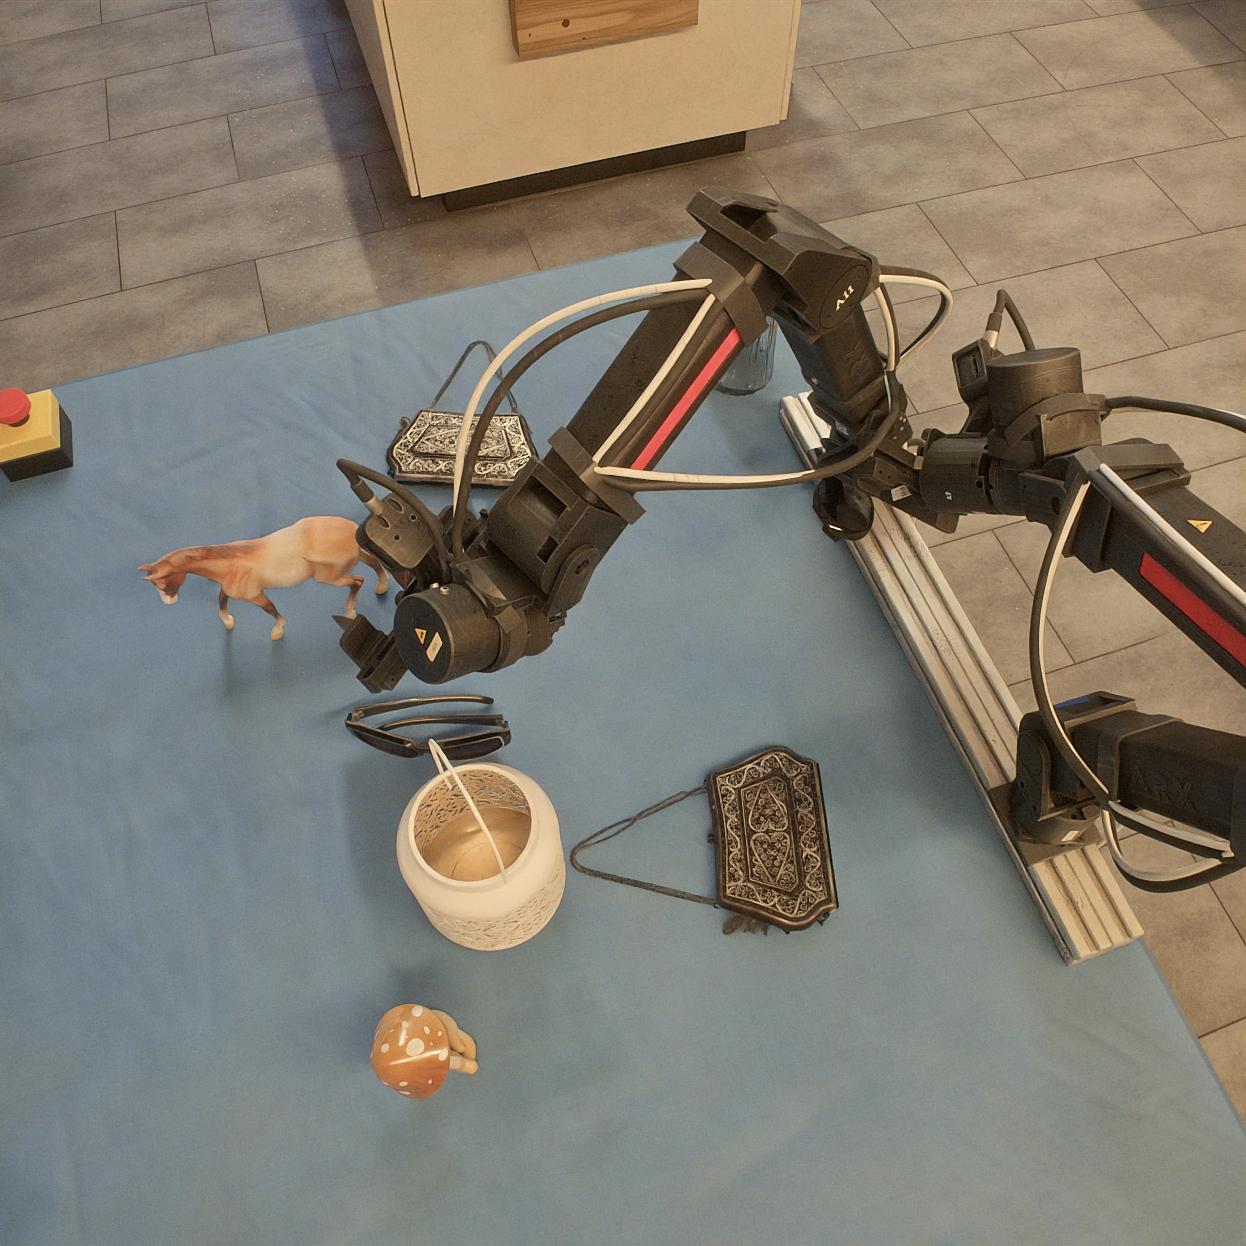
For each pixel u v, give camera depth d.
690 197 2.457
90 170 2.545
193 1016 0.819
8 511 1.084
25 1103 0.784
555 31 2.050
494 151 2.286
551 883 0.790
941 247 2.362
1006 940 0.847
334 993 0.829
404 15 1.980
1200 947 1.542
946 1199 0.748
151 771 0.929
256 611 1.017
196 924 0.858
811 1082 0.792
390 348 1.202
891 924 0.855
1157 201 2.454
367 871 0.881
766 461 1.110
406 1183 0.757
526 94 2.198
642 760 0.933
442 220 2.420
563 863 0.836
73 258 2.370
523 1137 0.773
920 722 0.950
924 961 0.839
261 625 1.009
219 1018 0.818
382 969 0.839
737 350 0.688
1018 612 1.853
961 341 2.204
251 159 2.554
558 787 0.920
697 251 0.659
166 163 2.552
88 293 2.307
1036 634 0.651
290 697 0.968
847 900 0.866
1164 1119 0.774
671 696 0.966
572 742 0.943
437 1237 0.738
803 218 0.707
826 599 1.020
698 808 0.909
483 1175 0.760
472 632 0.696
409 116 2.155
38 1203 0.747
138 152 2.579
